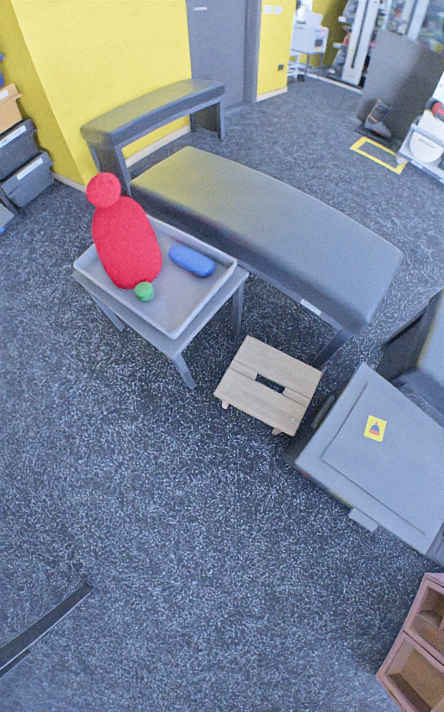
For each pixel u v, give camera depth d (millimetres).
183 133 1839
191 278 779
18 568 801
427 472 628
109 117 1158
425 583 748
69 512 924
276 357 877
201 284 771
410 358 713
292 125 1933
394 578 802
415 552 837
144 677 636
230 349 1176
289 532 911
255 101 2135
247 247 779
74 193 1606
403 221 1491
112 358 1164
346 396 720
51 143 1283
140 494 966
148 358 1164
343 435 679
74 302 1271
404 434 672
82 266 786
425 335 687
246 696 601
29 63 672
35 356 1170
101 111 1199
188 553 884
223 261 774
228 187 854
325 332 1202
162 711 546
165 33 1004
